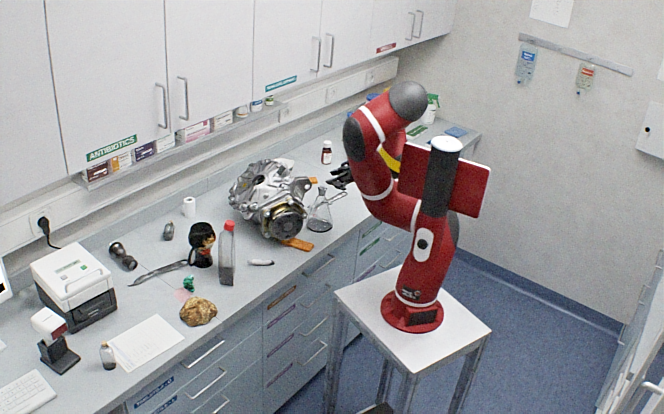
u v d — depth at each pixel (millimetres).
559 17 2612
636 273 2892
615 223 2865
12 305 1694
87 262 1678
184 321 1731
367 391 2672
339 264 2350
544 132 2920
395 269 1989
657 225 2716
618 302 3026
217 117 2167
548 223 3120
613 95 2607
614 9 2429
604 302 3084
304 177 2121
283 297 2069
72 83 1312
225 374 1866
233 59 1751
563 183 2968
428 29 2761
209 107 1750
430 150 1496
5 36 1111
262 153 2587
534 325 3148
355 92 2984
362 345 2930
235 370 1988
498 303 3293
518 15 2741
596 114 2702
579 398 2694
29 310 1687
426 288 1677
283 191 2049
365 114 1372
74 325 1612
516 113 2976
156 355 1597
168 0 1451
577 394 2717
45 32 1193
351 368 2790
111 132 1475
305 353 2418
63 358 1523
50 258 1674
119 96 1450
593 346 3023
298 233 2183
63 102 1312
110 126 1464
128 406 1560
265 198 2064
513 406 2640
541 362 2902
